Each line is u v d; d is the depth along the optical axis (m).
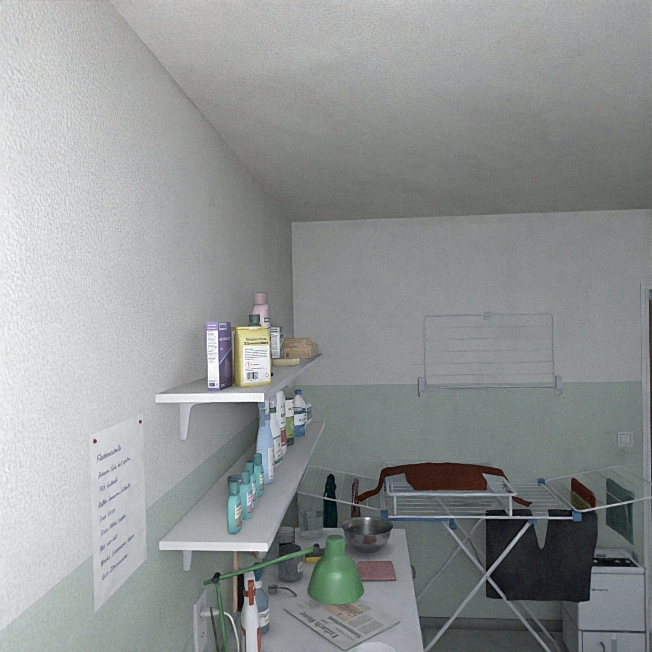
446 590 3.224
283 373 1.590
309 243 3.260
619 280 3.112
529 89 1.440
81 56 0.904
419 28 1.127
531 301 3.156
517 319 3.164
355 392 3.251
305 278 3.266
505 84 1.406
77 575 0.860
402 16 1.081
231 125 1.654
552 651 2.978
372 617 1.767
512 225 3.158
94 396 0.923
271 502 1.421
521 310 3.161
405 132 1.749
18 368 0.727
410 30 1.134
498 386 3.150
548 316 3.149
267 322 1.743
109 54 1.002
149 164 1.175
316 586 1.262
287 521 2.899
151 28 1.105
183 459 1.346
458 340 3.195
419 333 3.213
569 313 3.139
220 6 1.033
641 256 3.100
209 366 1.206
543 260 3.146
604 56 1.266
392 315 3.225
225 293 1.763
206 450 1.531
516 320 3.165
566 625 2.913
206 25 1.098
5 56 0.714
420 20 1.097
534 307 3.155
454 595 3.221
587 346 3.133
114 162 1.013
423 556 3.233
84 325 0.896
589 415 3.138
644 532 3.117
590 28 1.141
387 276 3.224
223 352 1.237
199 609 1.416
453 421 3.205
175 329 1.309
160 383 1.210
